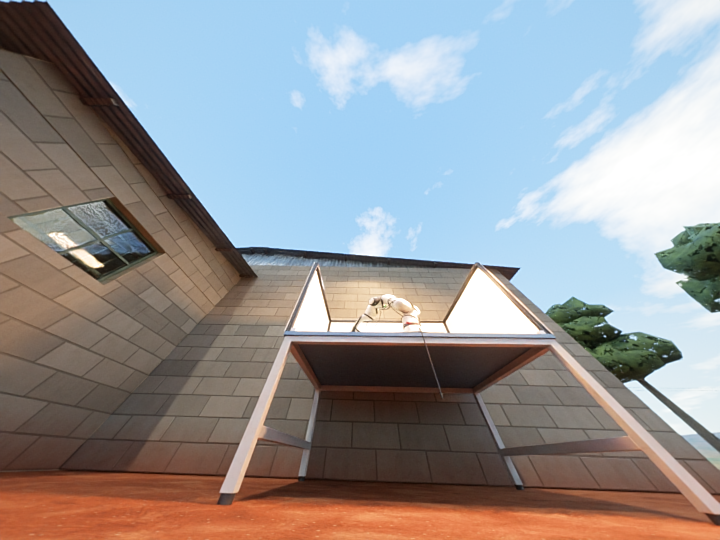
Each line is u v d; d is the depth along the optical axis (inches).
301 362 53.99
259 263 174.57
